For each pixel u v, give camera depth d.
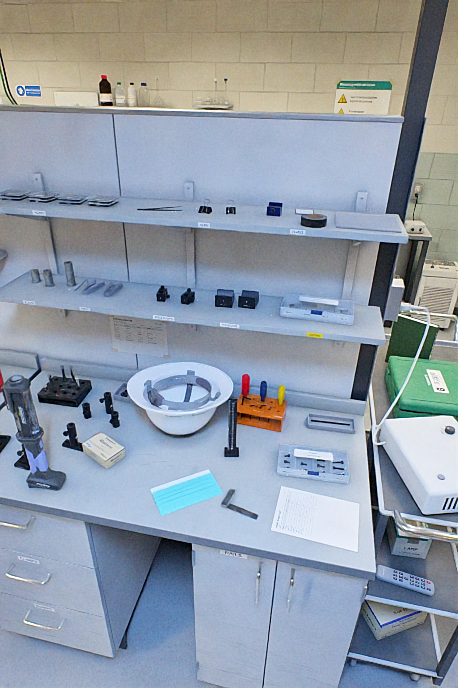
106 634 1.502
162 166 1.272
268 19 3.430
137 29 3.648
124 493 1.207
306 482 1.251
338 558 1.050
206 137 1.210
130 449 1.353
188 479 1.252
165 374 1.455
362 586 1.102
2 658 1.661
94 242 1.435
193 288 1.420
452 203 3.777
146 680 1.607
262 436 1.413
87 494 1.202
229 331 1.488
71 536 1.264
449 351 2.091
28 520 1.271
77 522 1.225
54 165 1.338
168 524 1.124
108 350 1.636
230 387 1.397
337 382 1.495
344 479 1.240
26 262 1.526
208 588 1.245
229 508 1.164
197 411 1.252
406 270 4.081
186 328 1.519
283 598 1.194
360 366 1.470
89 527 1.253
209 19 3.510
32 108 1.268
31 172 1.365
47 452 1.337
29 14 3.762
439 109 3.477
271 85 3.639
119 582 1.536
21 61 3.957
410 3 3.207
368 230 1.048
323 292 1.353
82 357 1.678
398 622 1.567
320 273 1.326
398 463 1.292
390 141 1.122
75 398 1.510
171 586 1.911
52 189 1.377
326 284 1.338
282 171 1.210
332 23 3.358
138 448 1.358
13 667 1.636
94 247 1.443
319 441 1.397
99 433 1.361
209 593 1.256
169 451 1.349
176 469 1.286
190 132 1.212
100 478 1.252
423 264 3.613
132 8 3.584
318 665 1.317
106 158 1.295
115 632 1.556
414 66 1.054
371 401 1.705
